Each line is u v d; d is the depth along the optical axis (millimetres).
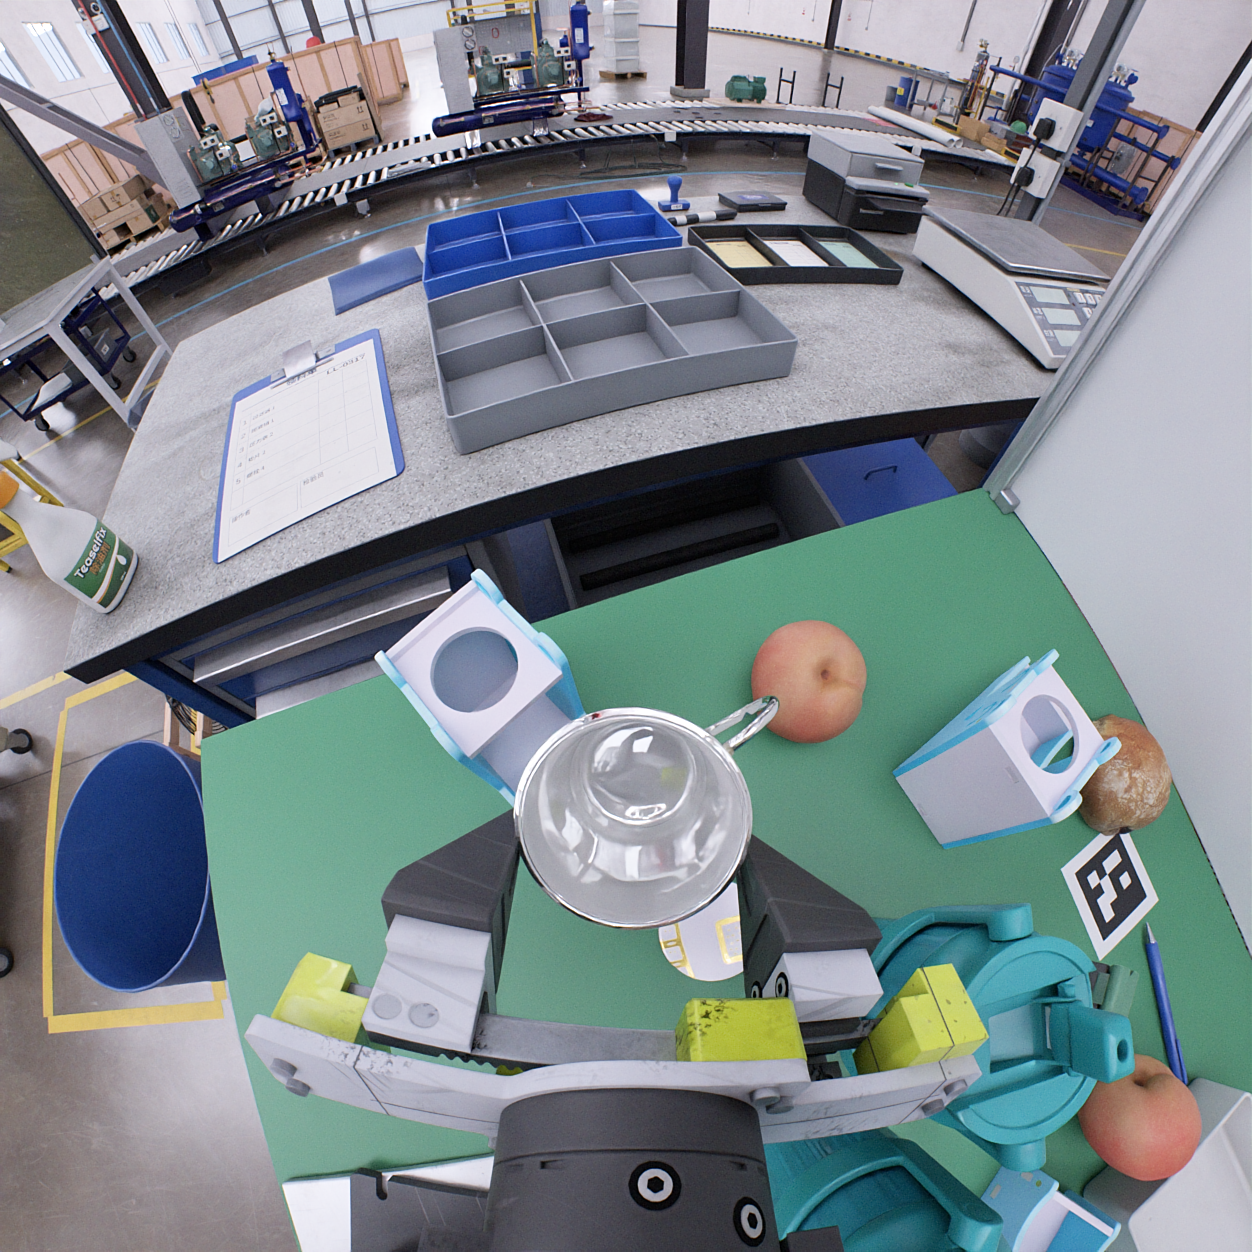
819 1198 119
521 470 464
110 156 3843
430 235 684
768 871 141
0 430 2274
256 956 292
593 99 5277
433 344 489
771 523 1303
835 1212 112
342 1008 89
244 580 420
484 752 358
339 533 439
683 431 483
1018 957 116
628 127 3297
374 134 4599
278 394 544
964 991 96
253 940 298
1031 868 316
